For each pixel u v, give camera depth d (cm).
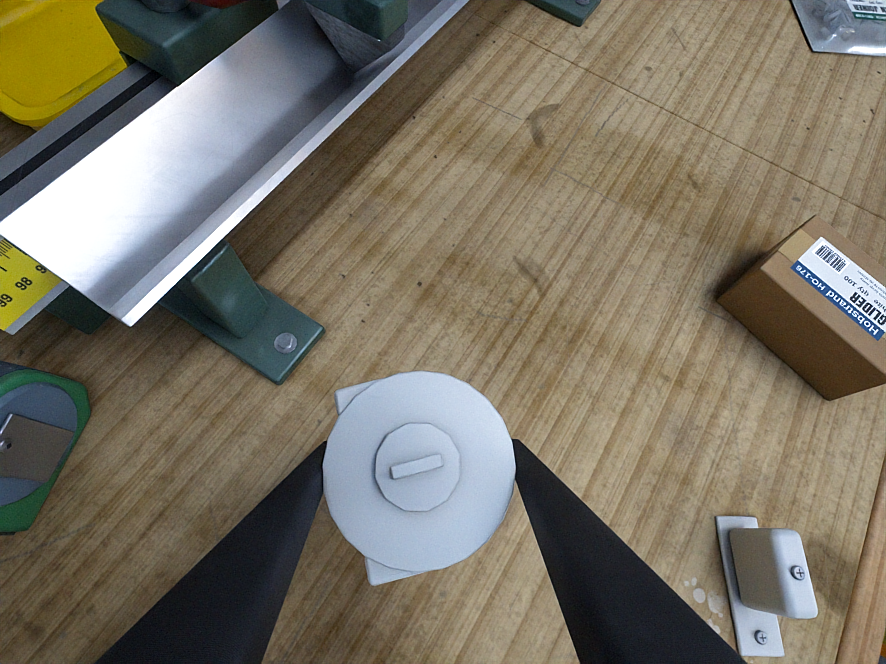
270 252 29.1
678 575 23.8
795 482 26.1
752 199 33.8
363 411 13.6
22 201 20.1
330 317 27.8
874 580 24.5
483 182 32.5
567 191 32.7
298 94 22.7
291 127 22.6
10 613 21.1
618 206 32.6
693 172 34.3
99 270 18.4
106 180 18.3
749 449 26.7
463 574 23.1
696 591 23.6
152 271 19.1
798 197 34.2
